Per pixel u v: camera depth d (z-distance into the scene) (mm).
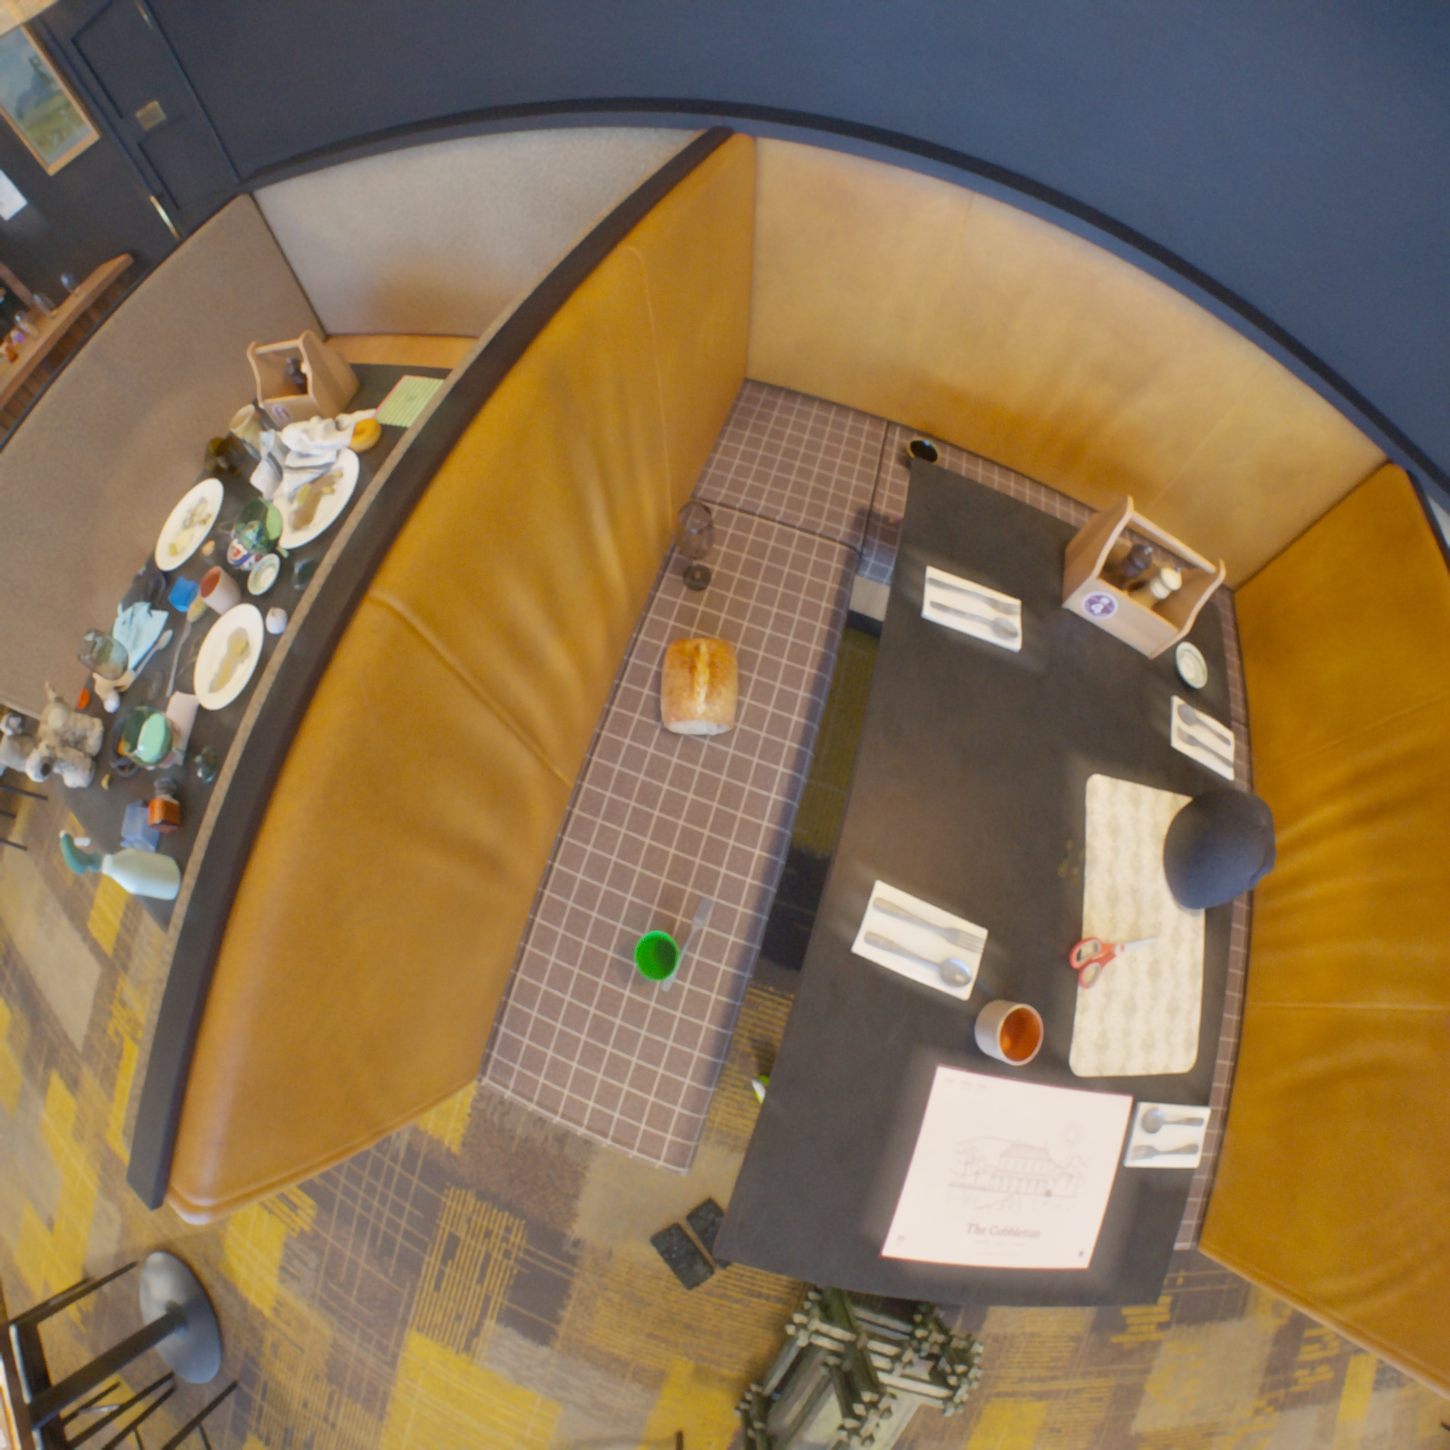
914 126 799
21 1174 856
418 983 610
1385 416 665
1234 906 1008
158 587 944
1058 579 953
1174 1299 944
